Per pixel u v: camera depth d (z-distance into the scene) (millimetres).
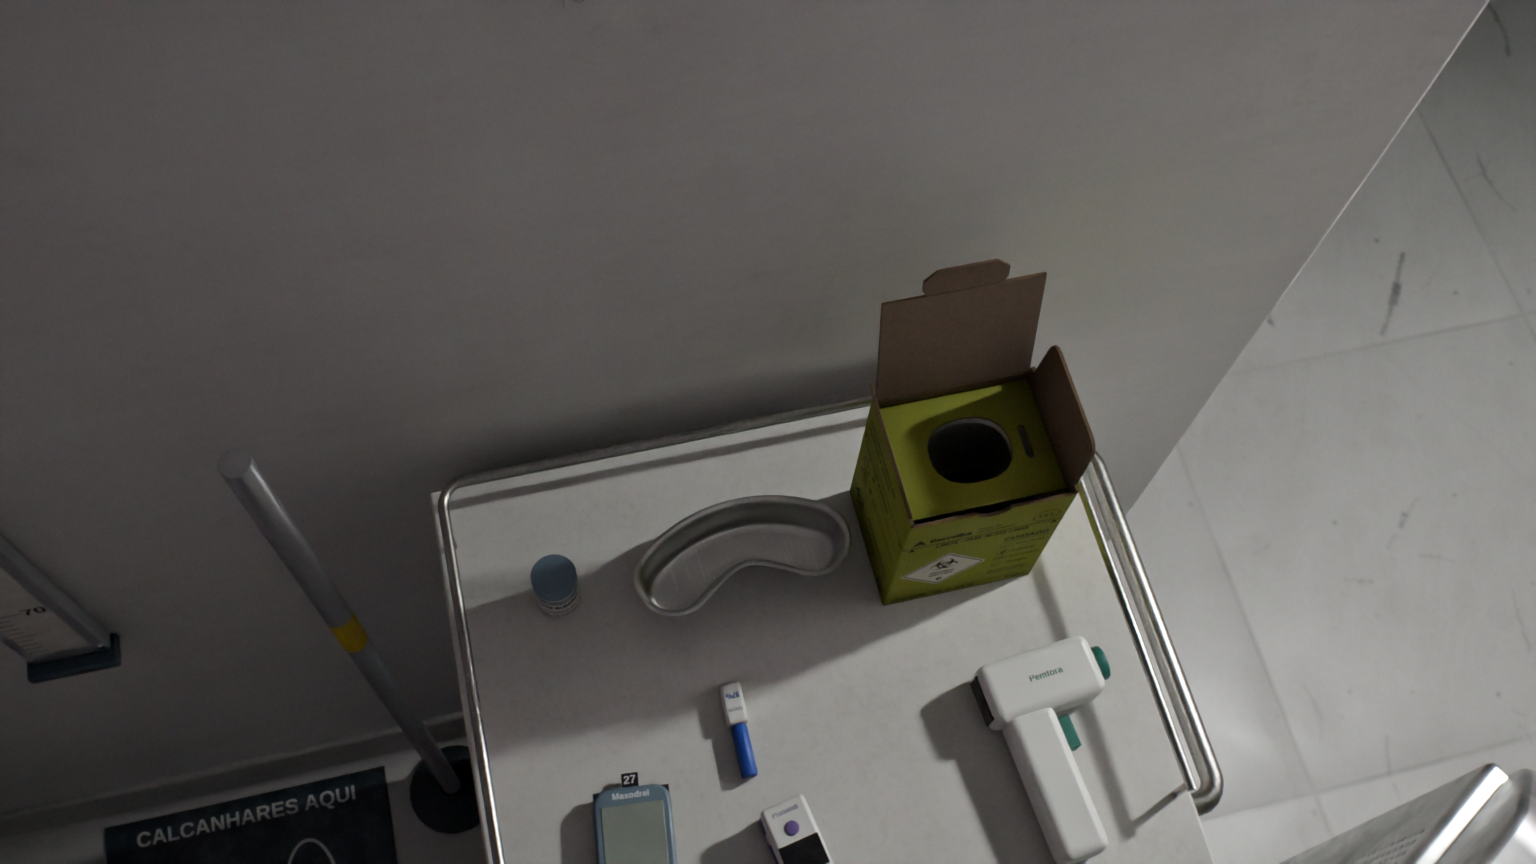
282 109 780
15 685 1394
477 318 1011
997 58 892
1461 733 1972
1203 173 1078
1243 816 1907
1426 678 2002
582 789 1064
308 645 1486
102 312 901
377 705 1712
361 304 962
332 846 1822
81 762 1637
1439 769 1949
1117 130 997
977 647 1127
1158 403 1464
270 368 1005
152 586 1271
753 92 863
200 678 1495
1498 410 2188
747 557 1146
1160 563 2052
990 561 1100
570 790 1063
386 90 786
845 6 815
